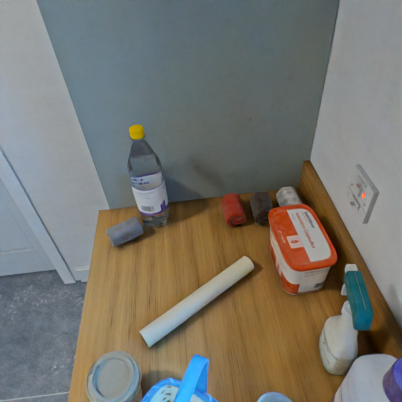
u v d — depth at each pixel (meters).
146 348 0.729
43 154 1.385
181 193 1.024
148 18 0.695
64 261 1.841
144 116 0.842
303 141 0.937
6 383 1.593
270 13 0.710
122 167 0.939
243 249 0.898
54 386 1.569
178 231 0.958
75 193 1.538
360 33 0.645
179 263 0.880
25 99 1.224
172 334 0.747
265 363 0.691
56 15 0.676
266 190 1.048
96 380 0.590
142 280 0.851
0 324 1.809
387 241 0.636
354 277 0.561
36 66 1.151
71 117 1.288
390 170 0.600
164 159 0.934
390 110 0.580
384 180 0.622
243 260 0.826
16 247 1.890
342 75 0.735
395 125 0.571
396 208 0.596
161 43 0.730
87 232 1.715
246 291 0.809
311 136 0.928
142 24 0.701
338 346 0.610
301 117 0.885
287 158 0.972
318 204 0.902
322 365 0.681
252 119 0.876
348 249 0.754
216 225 0.964
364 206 0.681
